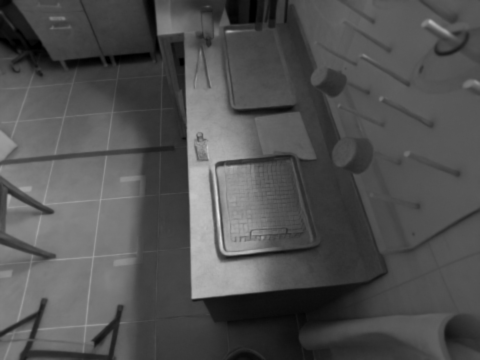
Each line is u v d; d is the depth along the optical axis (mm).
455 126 515
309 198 984
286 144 1123
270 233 952
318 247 935
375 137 788
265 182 1044
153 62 2684
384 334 652
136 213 1976
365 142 620
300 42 1323
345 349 1129
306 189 1000
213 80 1295
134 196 2038
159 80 2583
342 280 887
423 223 624
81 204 2008
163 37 1538
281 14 1666
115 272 1790
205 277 890
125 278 1773
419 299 671
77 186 2075
